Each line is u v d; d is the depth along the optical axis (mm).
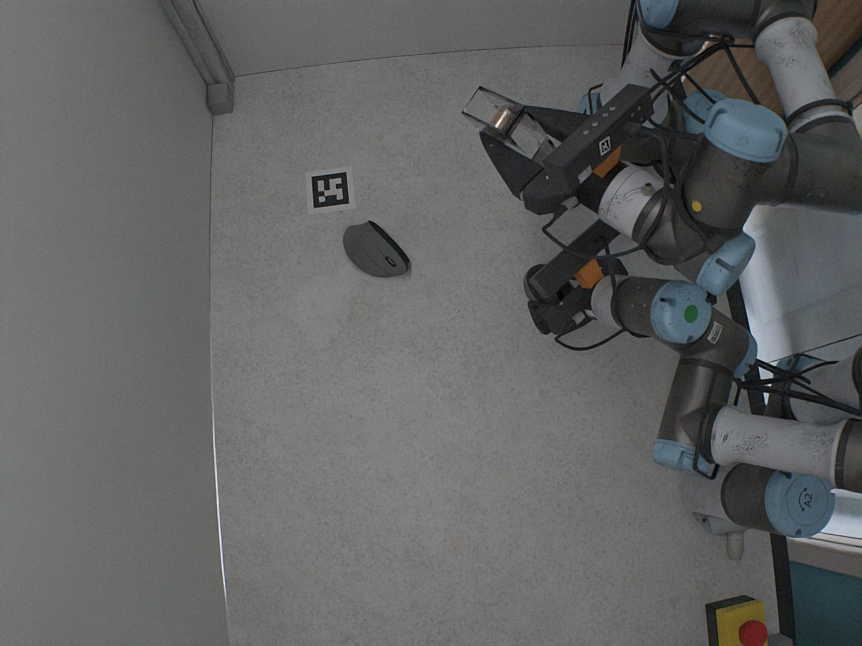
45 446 394
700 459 521
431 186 857
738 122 362
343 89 899
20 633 322
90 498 447
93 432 468
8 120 371
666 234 462
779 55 441
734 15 455
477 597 722
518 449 767
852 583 1058
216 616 678
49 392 409
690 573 725
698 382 542
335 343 801
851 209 399
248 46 840
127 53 580
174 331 676
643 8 489
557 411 779
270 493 753
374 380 789
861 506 1043
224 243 837
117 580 465
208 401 767
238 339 802
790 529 544
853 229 1034
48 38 421
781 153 378
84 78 487
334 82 902
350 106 891
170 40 711
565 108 891
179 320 696
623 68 599
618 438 770
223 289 820
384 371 792
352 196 853
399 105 891
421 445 769
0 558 321
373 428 774
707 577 723
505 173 558
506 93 897
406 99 894
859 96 949
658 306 515
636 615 713
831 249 1113
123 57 570
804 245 1208
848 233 1051
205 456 730
